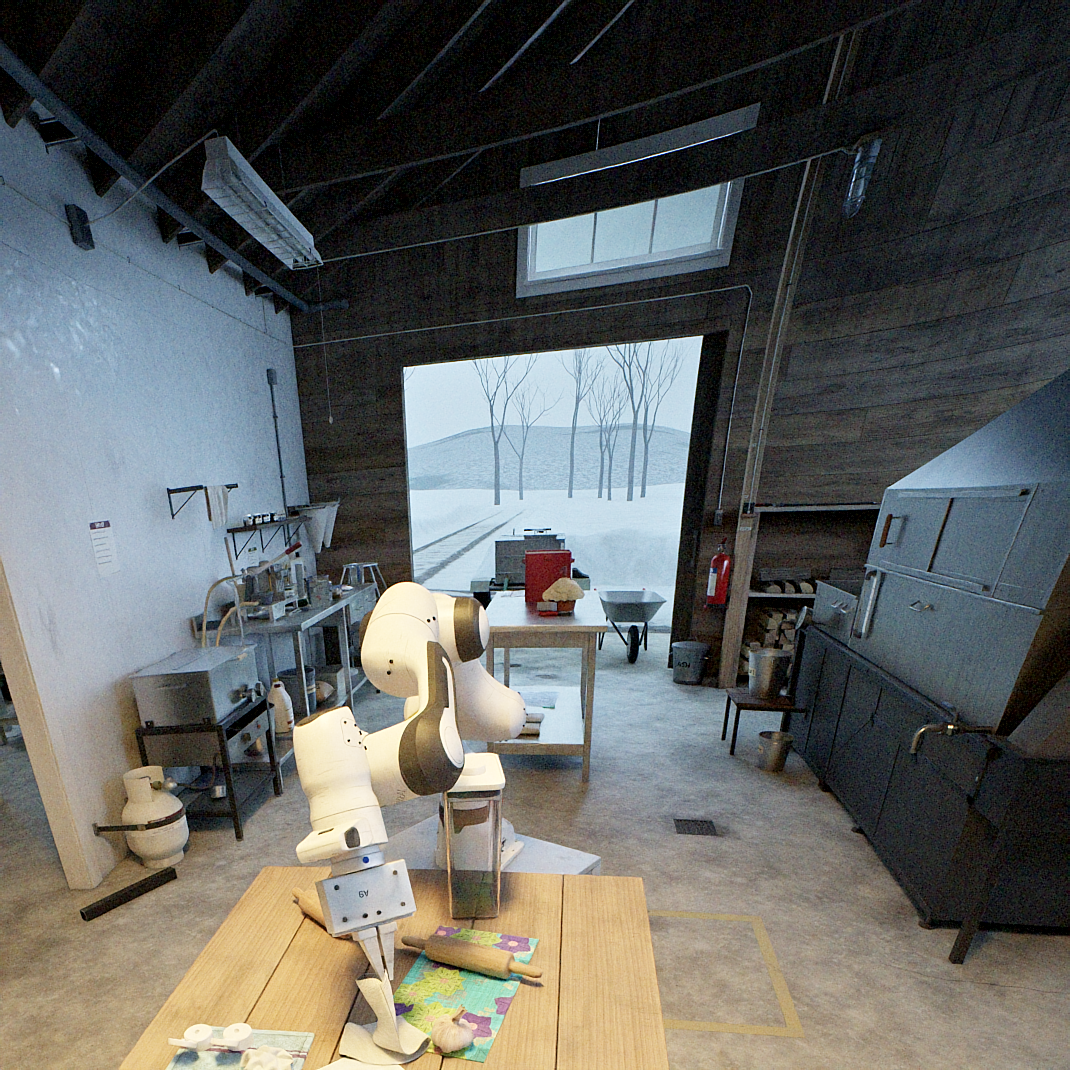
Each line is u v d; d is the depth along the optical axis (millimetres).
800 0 3014
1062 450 2170
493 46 3726
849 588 4057
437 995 1143
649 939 1231
